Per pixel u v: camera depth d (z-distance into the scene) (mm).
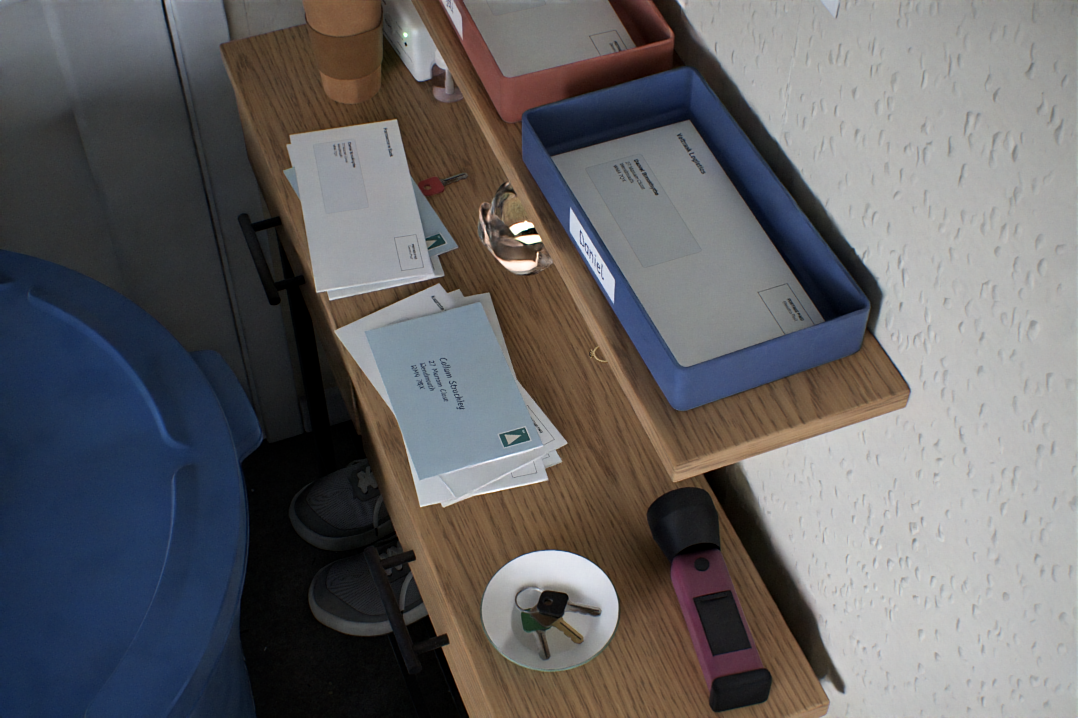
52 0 1756
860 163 957
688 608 1226
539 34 1188
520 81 1105
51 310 1441
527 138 1078
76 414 1369
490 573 1283
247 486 2375
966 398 915
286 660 2187
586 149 1107
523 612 1246
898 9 863
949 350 918
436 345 1427
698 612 1218
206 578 1262
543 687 1217
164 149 1962
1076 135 742
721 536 1304
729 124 1077
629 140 1113
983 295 864
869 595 1132
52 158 1913
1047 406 834
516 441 1357
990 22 783
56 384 1391
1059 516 854
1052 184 772
